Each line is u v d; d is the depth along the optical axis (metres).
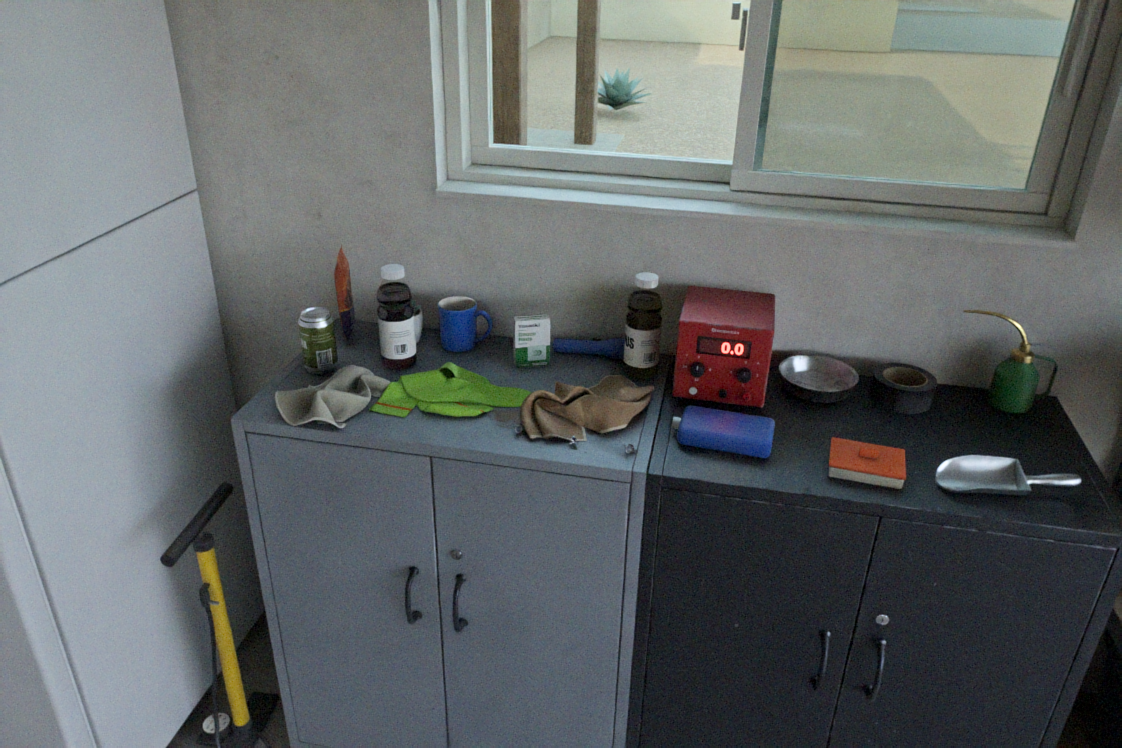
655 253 1.755
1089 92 1.530
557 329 1.876
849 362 1.779
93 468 1.637
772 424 1.535
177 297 1.831
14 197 1.388
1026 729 1.540
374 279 1.910
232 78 1.765
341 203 1.842
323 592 1.733
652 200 1.734
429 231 1.832
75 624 1.637
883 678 1.552
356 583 1.703
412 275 1.887
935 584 1.440
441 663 1.759
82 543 1.631
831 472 1.450
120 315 1.663
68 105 1.477
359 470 1.573
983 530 1.380
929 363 1.746
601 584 1.582
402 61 1.681
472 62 1.775
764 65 1.622
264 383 2.098
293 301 1.976
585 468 1.474
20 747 1.698
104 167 1.577
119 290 1.653
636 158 1.797
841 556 1.453
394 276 1.672
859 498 1.404
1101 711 1.891
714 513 1.464
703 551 1.504
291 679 1.872
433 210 1.808
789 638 1.553
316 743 1.955
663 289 1.787
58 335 1.513
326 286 1.942
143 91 1.656
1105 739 1.866
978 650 1.484
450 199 1.790
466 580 1.643
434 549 1.624
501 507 1.547
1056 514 1.378
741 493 1.435
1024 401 1.641
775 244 1.699
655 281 1.665
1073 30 1.499
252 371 2.089
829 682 1.581
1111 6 1.466
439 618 1.704
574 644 1.662
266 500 1.651
